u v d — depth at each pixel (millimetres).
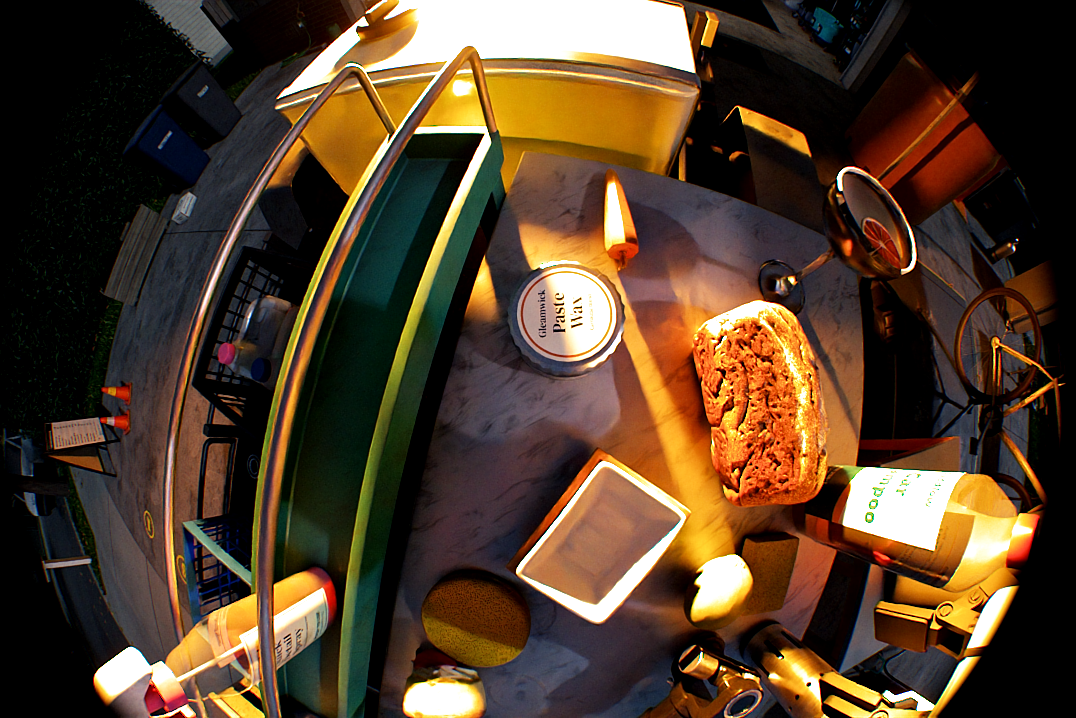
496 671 230
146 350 1571
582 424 273
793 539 205
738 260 287
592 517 236
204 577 1147
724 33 1622
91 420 1275
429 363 259
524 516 262
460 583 233
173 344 1509
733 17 1712
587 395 278
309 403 264
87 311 1631
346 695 168
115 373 1639
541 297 251
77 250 1304
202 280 1572
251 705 313
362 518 202
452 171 299
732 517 241
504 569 254
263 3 1465
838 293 266
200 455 1302
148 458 1367
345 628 184
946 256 1030
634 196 312
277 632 142
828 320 263
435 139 275
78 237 1235
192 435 1336
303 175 838
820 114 1355
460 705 170
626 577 206
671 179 313
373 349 268
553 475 267
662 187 312
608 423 271
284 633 148
